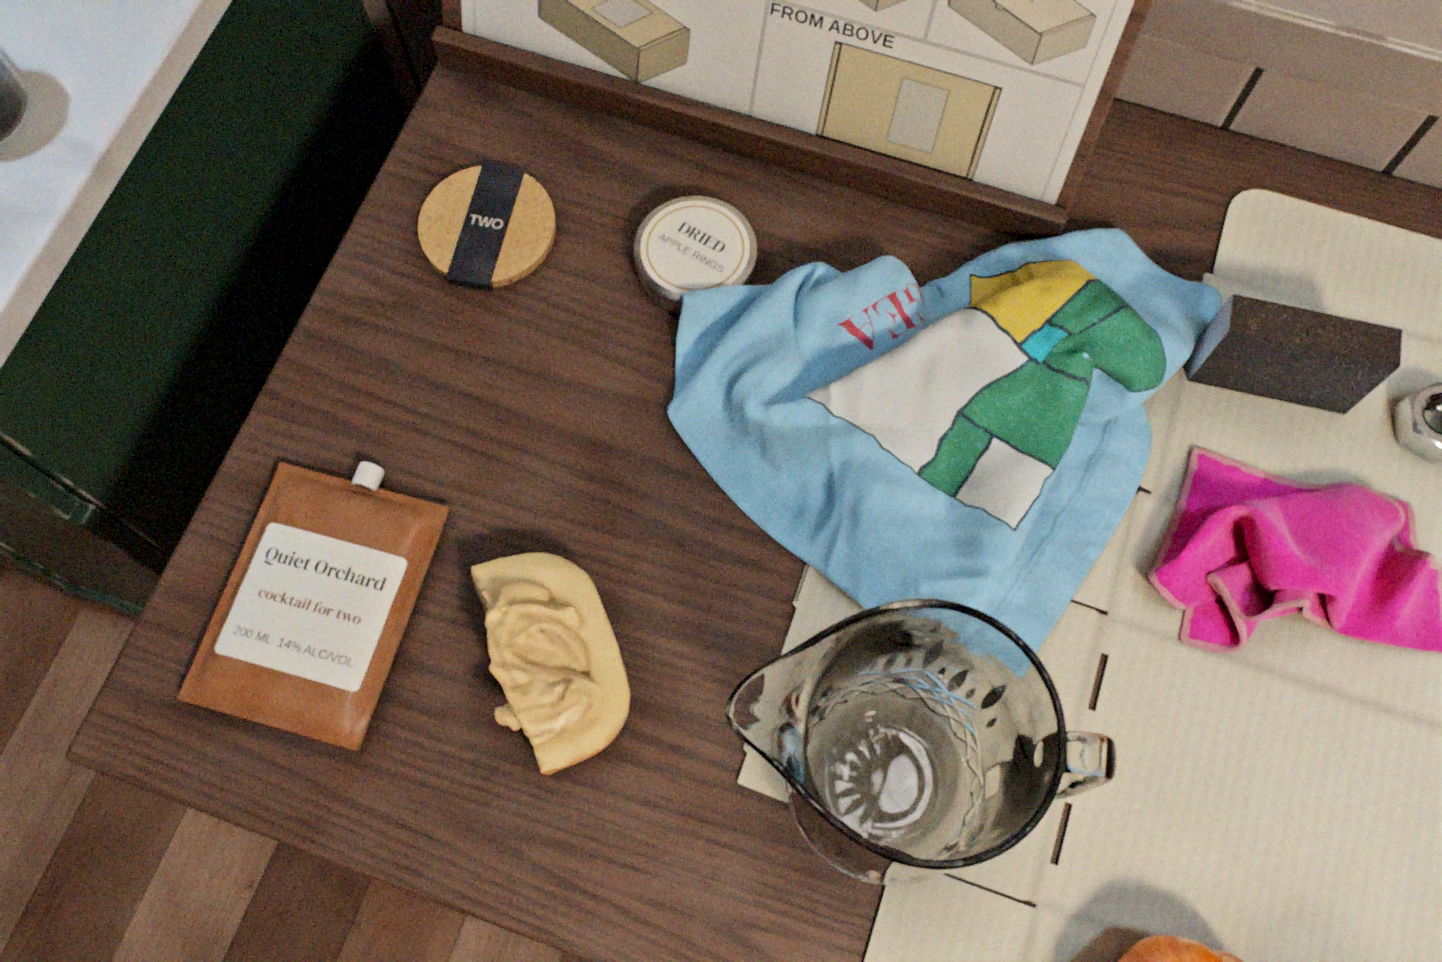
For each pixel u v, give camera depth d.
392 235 0.817
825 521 0.733
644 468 0.757
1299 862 0.671
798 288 0.767
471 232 0.808
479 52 0.836
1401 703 0.702
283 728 0.691
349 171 1.129
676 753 0.695
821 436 0.729
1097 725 0.698
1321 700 0.703
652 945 0.658
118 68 0.817
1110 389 0.746
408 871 0.671
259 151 0.979
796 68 0.789
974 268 0.796
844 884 0.669
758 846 0.676
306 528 0.726
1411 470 0.754
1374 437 0.762
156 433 0.966
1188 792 0.684
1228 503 0.743
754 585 0.730
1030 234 0.809
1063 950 0.654
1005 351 0.727
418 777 0.690
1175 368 0.753
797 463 0.741
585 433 0.766
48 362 0.820
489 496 0.750
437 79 0.863
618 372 0.781
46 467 0.852
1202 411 0.768
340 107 1.078
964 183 0.797
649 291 0.787
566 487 0.753
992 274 0.791
